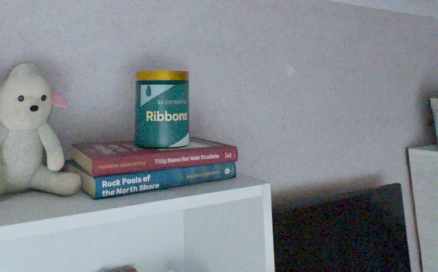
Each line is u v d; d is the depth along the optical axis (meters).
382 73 1.224
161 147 0.593
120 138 0.767
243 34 0.973
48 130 0.556
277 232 0.808
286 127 0.986
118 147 0.614
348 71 1.145
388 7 1.292
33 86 0.528
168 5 0.880
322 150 1.033
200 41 0.905
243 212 0.609
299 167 0.982
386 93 1.215
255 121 0.940
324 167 1.025
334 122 1.075
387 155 1.161
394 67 1.261
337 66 1.125
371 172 1.112
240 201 0.618
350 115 1.113
